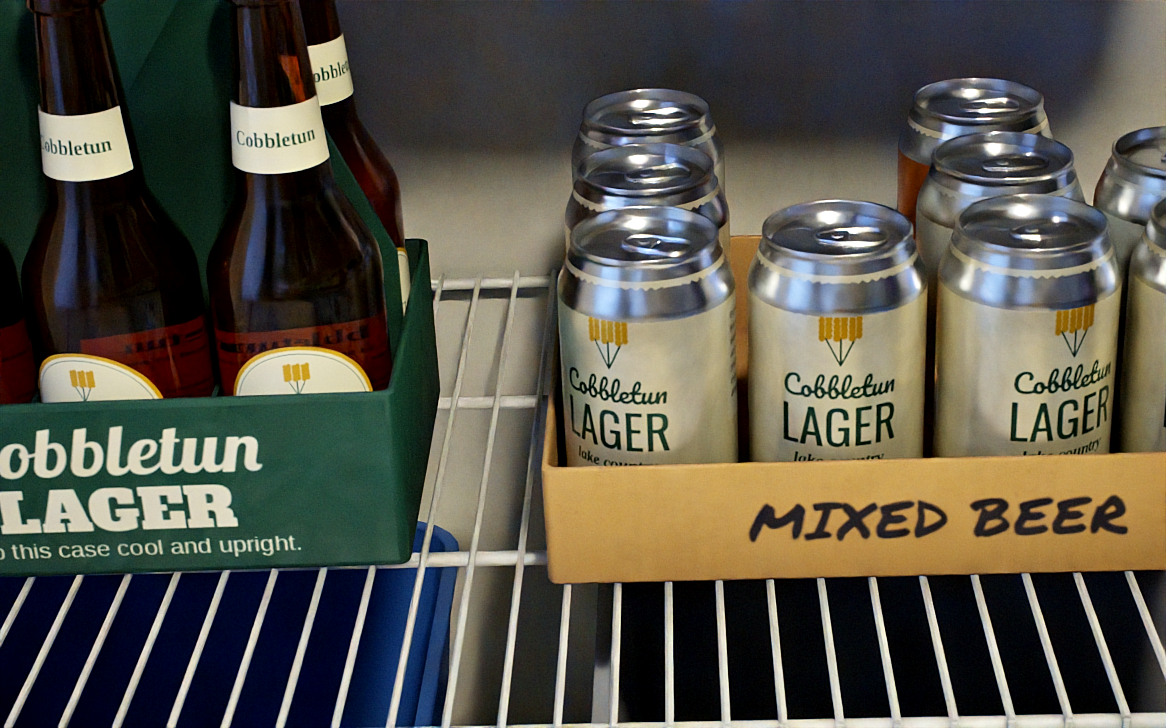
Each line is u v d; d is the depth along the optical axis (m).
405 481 0.785
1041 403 0.744
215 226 0.812
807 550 0.765
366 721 1.083
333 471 0.774
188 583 1.057
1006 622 1.026
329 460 0.772
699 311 0.739
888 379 0.746
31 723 1.090
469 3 0.996
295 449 0.770
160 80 0.786
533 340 1.074
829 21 0.995
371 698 1.078
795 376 0.747
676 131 0.860
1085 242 0.727
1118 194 0.803
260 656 1.071
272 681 1.076
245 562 0.792
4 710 1.087
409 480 0.797
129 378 0.766
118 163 0.750
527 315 1.068
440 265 1.057
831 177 1.030
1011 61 1.001
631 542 0.766
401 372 0.784
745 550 0.766
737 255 0.950
